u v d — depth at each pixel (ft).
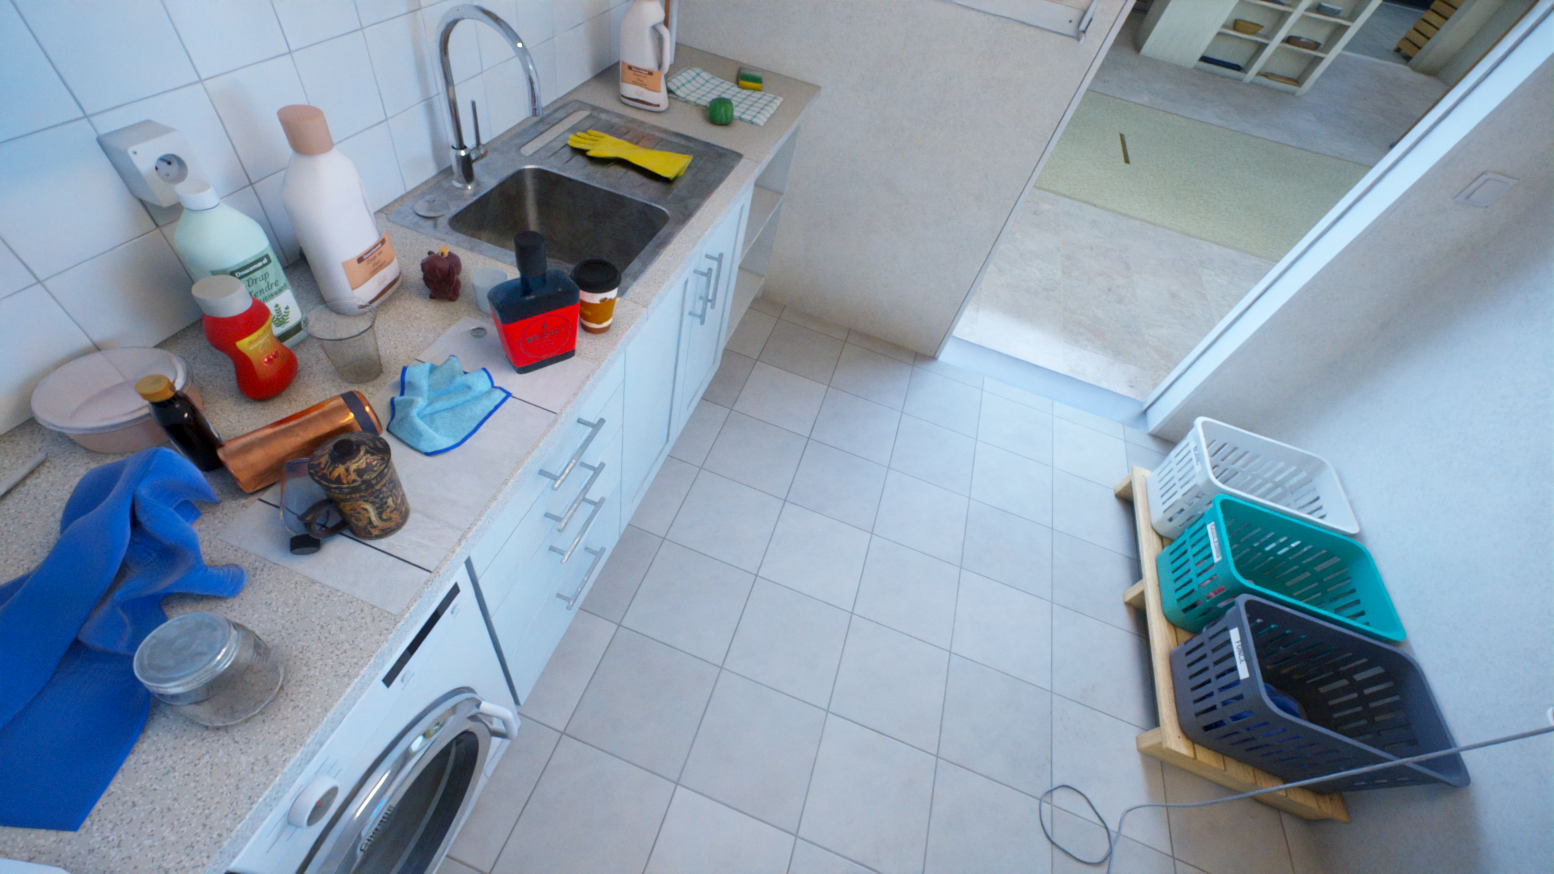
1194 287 11.315
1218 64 20.977
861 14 6.221
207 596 2.371
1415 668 4.973
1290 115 19.286
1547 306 5.162
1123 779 5.388
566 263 5.306
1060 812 5.131
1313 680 5.835
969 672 5.798
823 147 7.254
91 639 2.122
